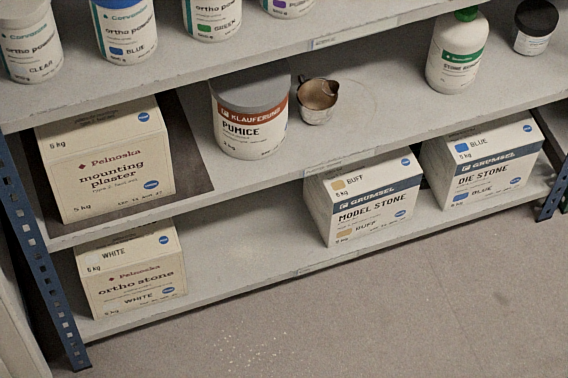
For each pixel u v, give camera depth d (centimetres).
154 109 168.7
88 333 213.7
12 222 167.5
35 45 142.9
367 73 198.2
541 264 240.5
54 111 148.2
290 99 194.8
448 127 192.9
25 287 235.3
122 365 226.1
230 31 153.4
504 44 202.4
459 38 182.7
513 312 234.1
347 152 188.8
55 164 164.1
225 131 181.9
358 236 225.5
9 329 186.8
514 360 228.2
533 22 194.4
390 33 203.3
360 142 190.0
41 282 187.0
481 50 186.9
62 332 206.8
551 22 194.4
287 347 228.9
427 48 201.6
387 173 211.4
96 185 173.0
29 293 234.6
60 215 181.0
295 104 194.2
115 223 180.5
